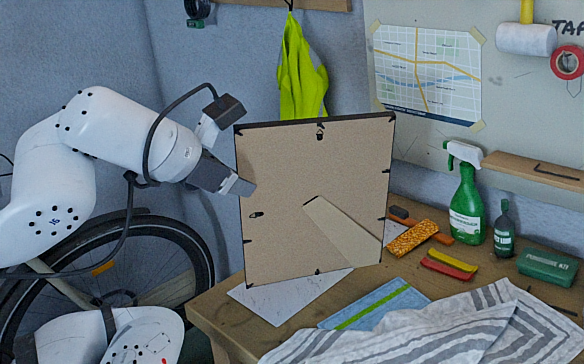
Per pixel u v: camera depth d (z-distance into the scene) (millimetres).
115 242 1927
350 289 935
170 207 2089
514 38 866
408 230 1084
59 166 527
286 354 782
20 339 661
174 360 688
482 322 792
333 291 931
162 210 2063
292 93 1292
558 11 877
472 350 737
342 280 961
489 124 1026
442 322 806
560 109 921
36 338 662
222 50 1631
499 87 989
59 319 693
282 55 1283
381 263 1009
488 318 805
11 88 1595
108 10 1792
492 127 1023
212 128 656
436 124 1112
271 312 880
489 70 993
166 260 2108
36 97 1653
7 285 1358
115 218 1552
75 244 1475
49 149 540
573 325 820
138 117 568
